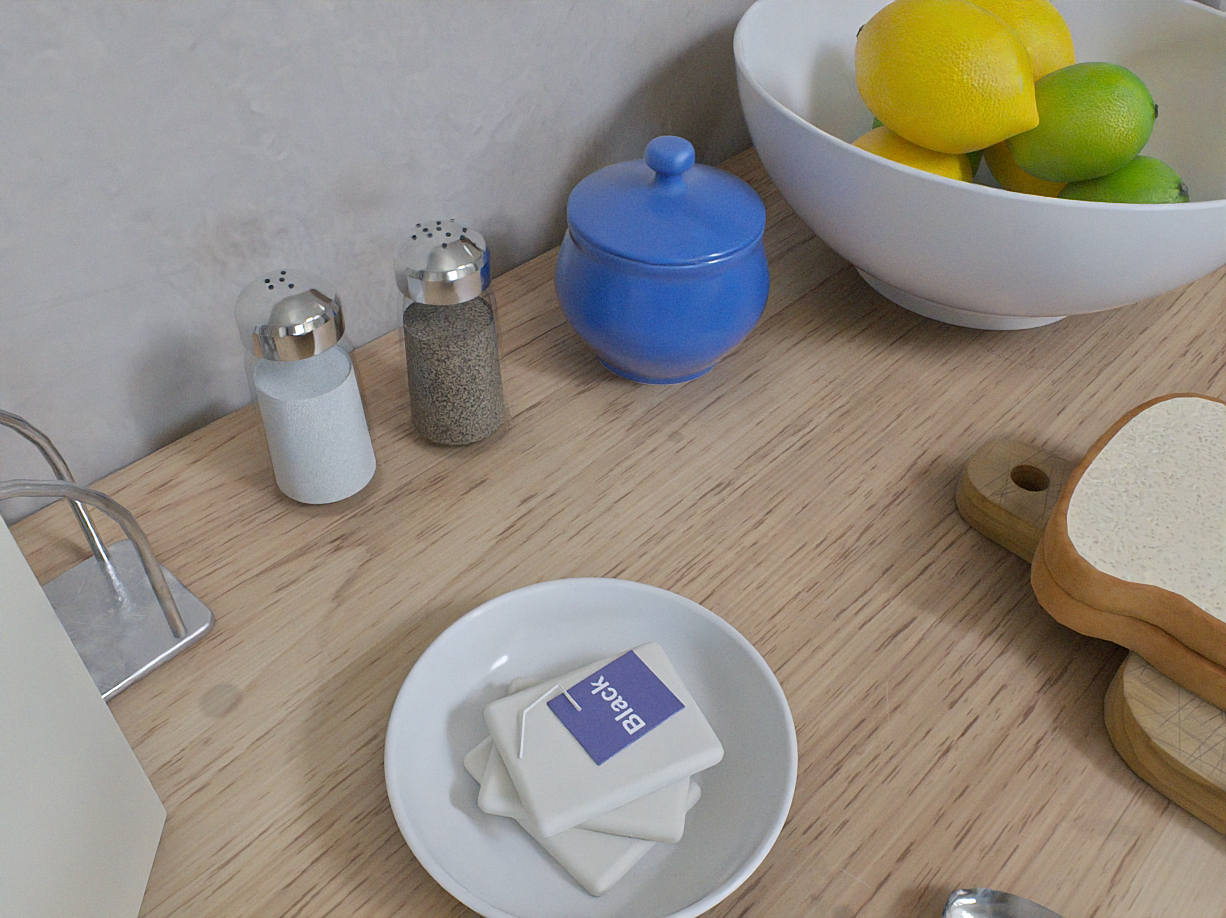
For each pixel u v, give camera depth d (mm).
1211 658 298
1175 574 306
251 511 375
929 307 469
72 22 313
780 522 377
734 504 383
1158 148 505
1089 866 286
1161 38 507
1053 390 437
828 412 423
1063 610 320
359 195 423
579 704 285
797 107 515
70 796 233
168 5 331
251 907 272
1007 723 318
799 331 463
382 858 282
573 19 461
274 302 322
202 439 402
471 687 307
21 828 212
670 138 391
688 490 388
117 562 351
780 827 260
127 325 377
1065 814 297
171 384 403
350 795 295
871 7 531
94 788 245
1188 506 326
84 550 359
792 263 503
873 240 402
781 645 337
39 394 365
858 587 356
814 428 415
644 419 417
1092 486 332
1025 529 358
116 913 256
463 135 448
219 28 347
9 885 207
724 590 354
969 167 468
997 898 270
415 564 359
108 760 252
